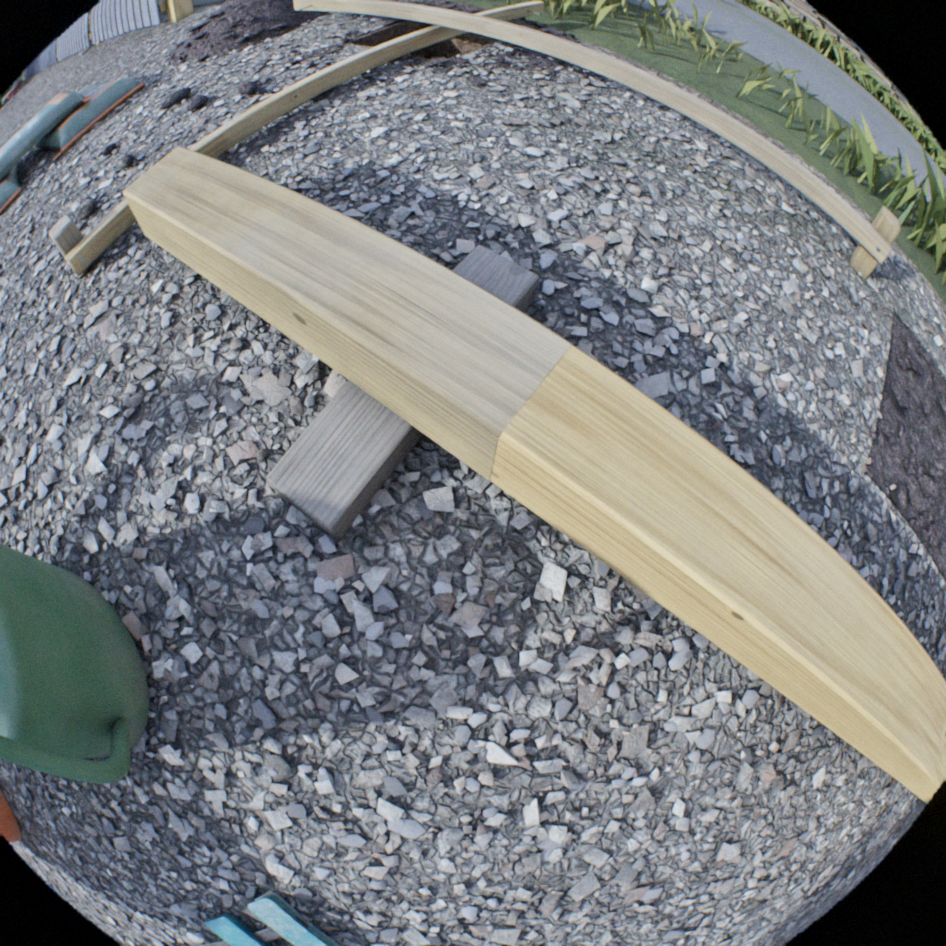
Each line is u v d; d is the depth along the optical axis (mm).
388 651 473
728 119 619
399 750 438
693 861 377
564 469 375
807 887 314
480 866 392
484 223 648
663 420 389
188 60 946
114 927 266
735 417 555
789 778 404
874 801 359
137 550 492
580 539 441
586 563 499
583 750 438
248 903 353
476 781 425
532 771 432
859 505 518
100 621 414
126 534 499
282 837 397
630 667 465
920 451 553
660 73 897
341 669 462
